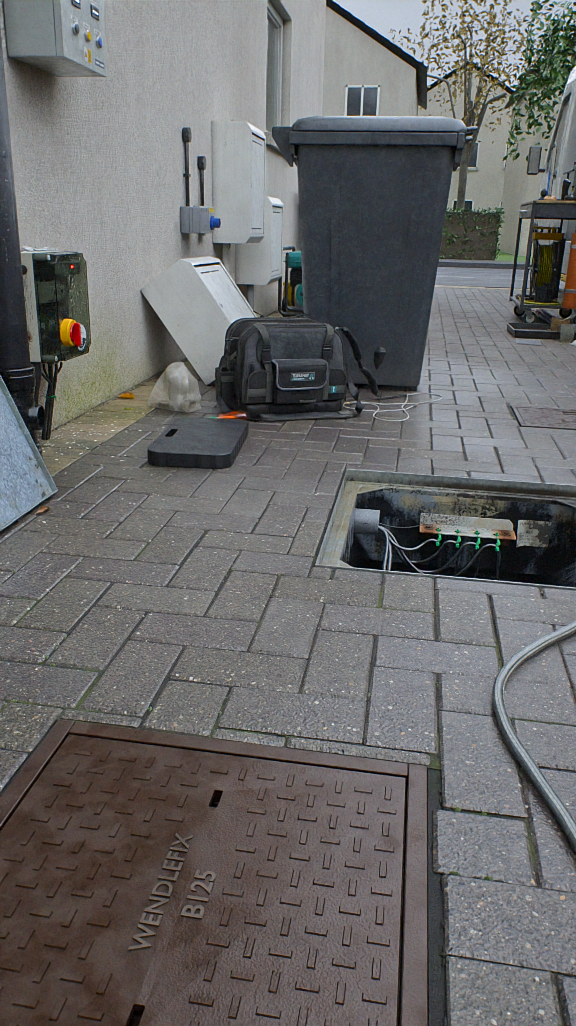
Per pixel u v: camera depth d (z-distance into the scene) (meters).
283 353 2.697
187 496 1.945
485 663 1.225
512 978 0.707
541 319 6.172
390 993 0.692
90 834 0.864
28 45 2.057
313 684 1.156
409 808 0.912
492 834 0.877
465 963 0.720
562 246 6.185
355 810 0.909
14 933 0.741
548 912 0.776
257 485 2.039
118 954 0.723
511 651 1.259
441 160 2.890
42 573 1.498
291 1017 0.669
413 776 0.966
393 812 0.906
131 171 3.014
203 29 3.777
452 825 0.889
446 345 4.634
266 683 1.154
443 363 3.996
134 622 1.322
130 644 1.254
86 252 2.669
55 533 1.696
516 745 1.002
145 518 1.791
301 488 2.025
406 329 3.158
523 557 2.156
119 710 1.083
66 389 2.594
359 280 3.112
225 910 0.770
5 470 1.766
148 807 0.906
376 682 1.165
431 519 2.158
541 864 0.837
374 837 0.870
